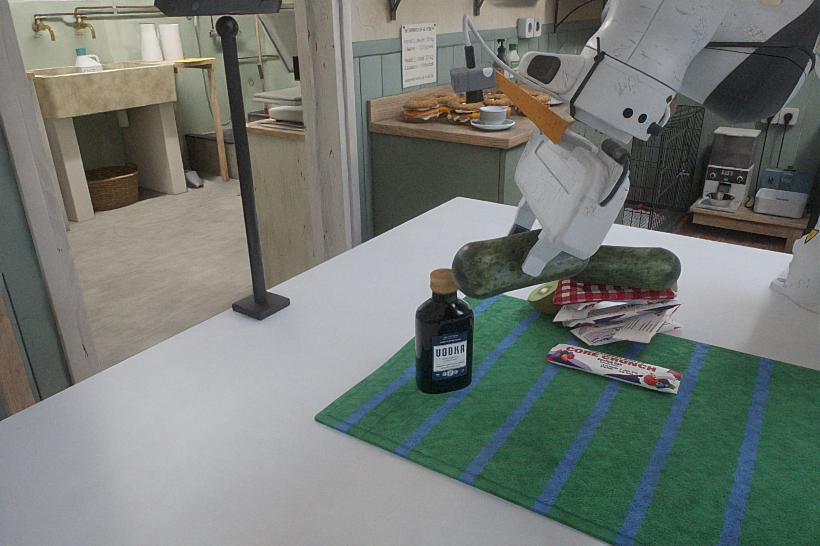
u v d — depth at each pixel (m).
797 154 3.382
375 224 2.158
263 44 5.305
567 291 0.801
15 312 1.236
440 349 0.672
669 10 0.479
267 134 2.256
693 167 3.612
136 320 2.626
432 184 1.963
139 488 0.577
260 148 2.315
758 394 0.690
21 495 0.571
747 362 0.751
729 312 0.878
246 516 0.543
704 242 1.128
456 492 0.566
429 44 2.194
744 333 0.823
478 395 0.697
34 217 1.213
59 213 1.263
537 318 0.862
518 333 0.824
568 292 0.798
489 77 0.521
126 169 4.270
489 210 1.318
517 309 0.888
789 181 3.293
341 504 0.555
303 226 2.326
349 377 0.742
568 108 0.551
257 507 0.553
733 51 0.538
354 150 1.970
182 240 3.505
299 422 0.664
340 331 0.845
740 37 0.535
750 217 3.239
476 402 0.685
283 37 2.116
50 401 0.706
